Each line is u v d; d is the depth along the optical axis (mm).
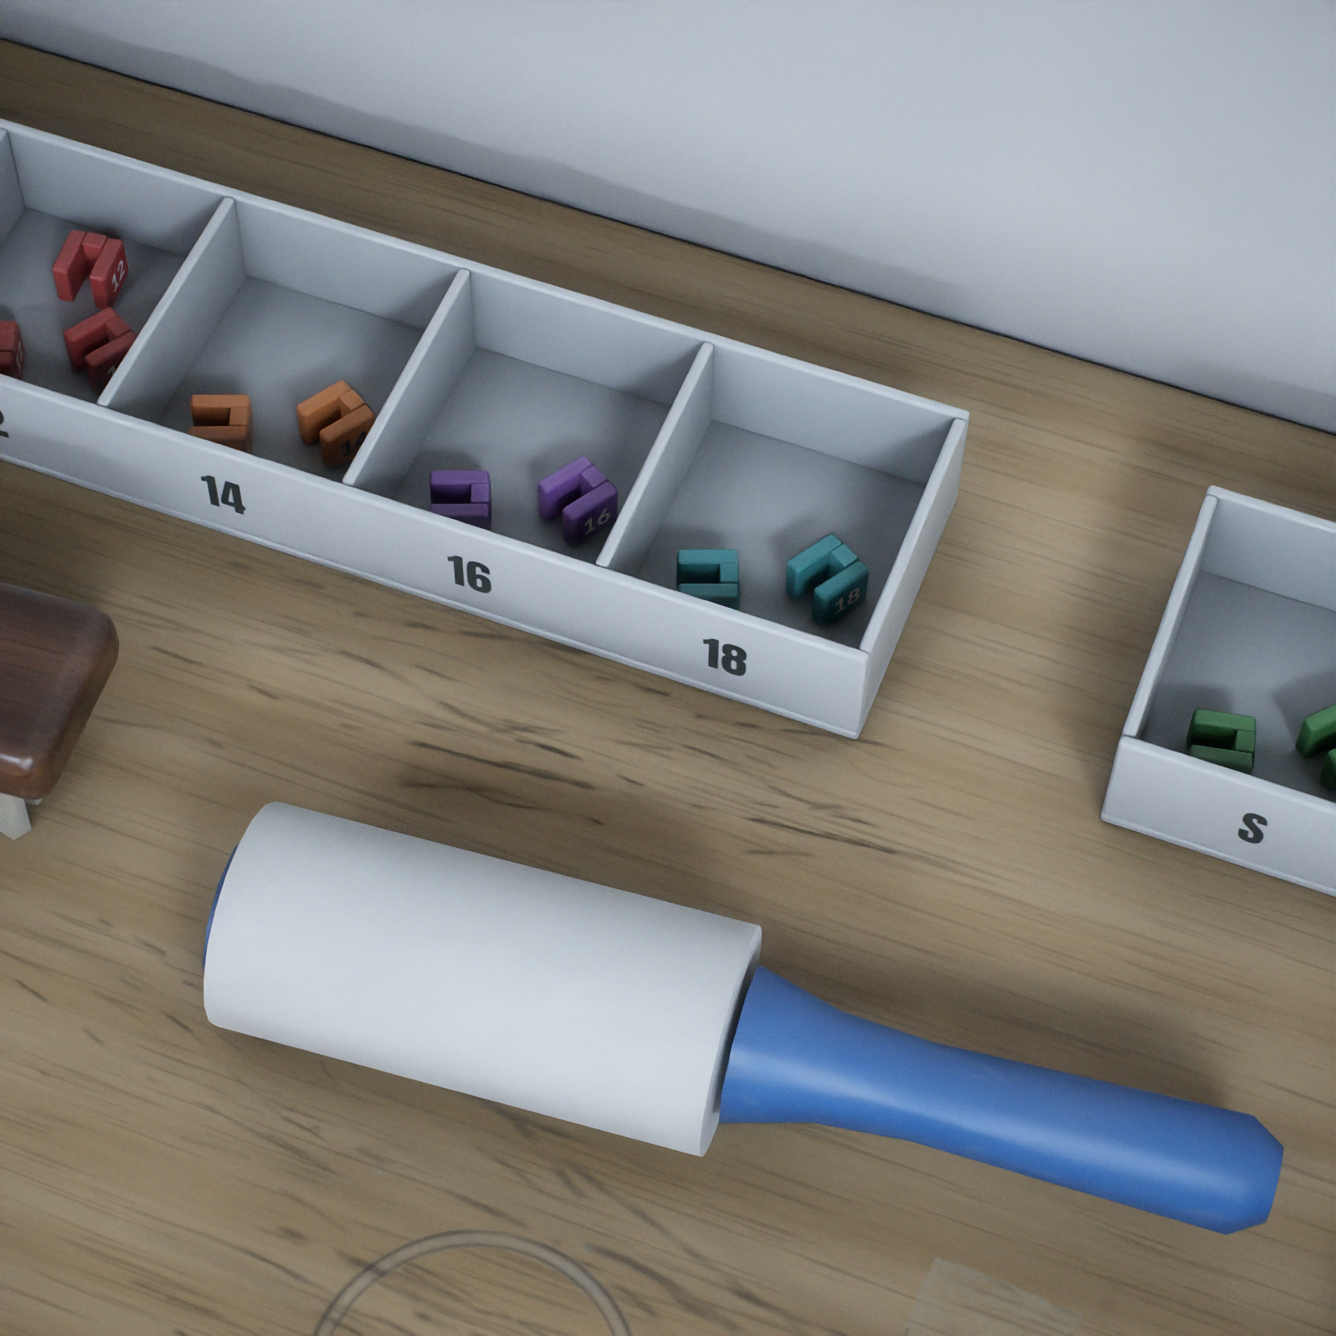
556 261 766
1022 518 721
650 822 673
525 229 772
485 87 756
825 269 762
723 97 727
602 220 774
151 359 715
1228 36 654
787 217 752
